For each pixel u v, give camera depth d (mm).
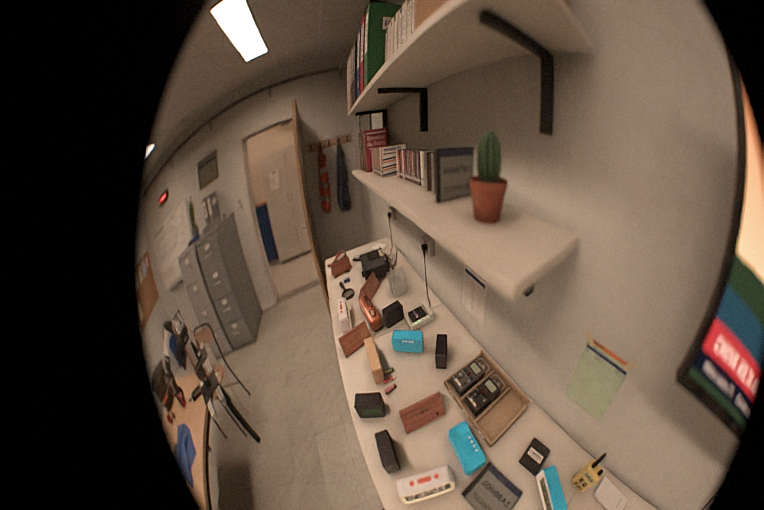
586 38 226
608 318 389
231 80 796
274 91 1492
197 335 632
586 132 346
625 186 302
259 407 1104
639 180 271
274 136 2533
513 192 570
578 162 384
